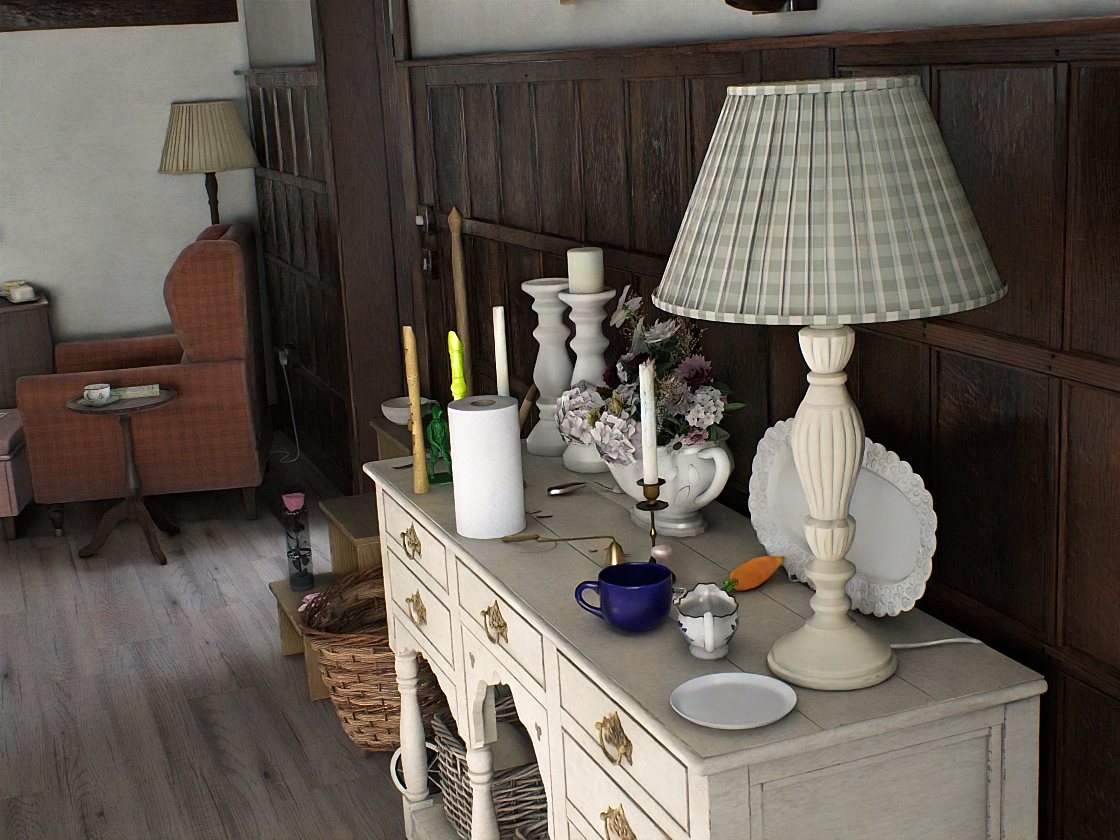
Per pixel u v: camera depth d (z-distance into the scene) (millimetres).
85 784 3755
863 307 1717
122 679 4396
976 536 2195
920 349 2244
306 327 6478
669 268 1905
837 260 1725
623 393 2610
